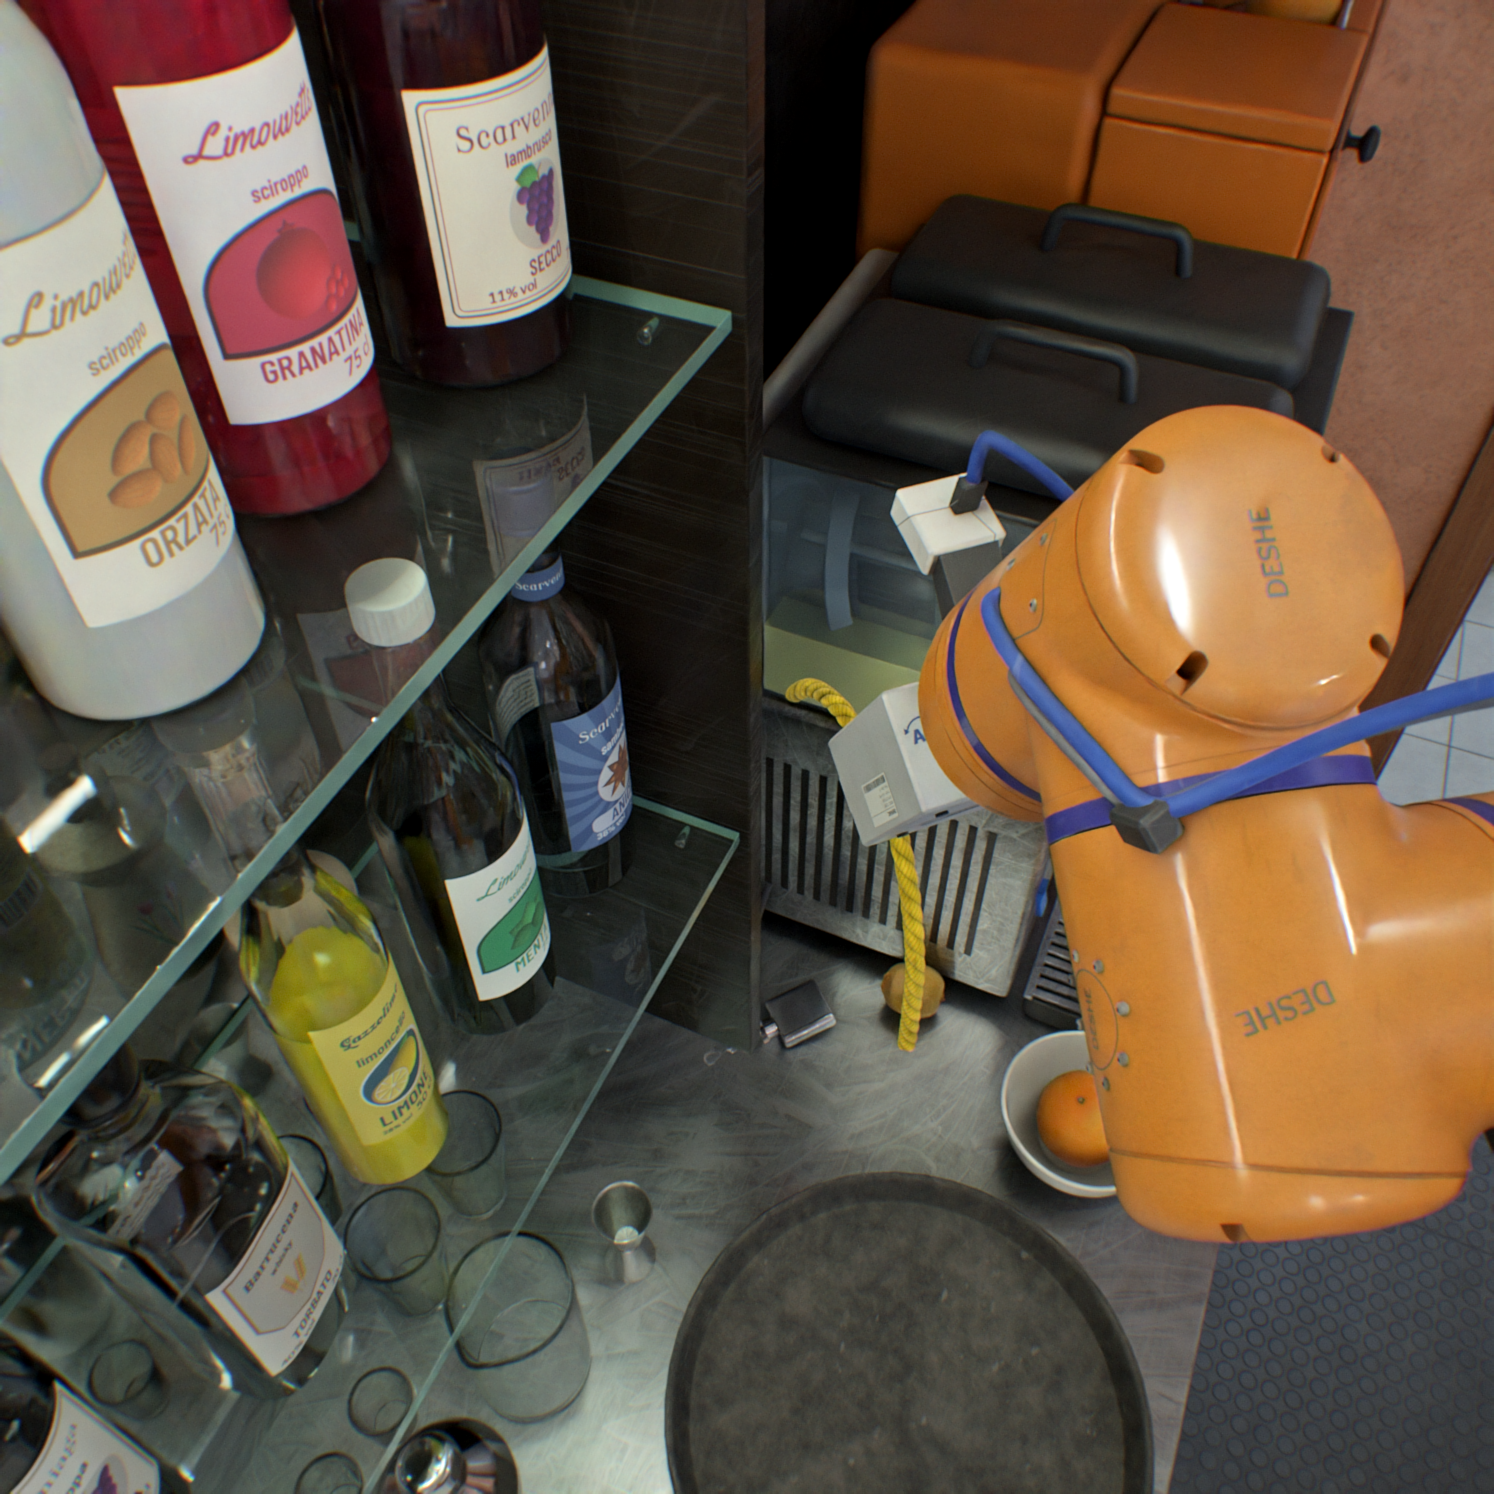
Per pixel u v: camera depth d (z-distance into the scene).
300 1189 0.576
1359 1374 1.832
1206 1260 1.040
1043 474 0.524
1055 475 0.526
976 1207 1.056
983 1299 1.016
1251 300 0.899
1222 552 0.367
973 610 0.463
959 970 1.171
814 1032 1.157
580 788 0.744
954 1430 0.954
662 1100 1.133
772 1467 0.938
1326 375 0.916
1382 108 1.312
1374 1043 0.352
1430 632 1.674
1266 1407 1.804
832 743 0.621
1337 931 0.357
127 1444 0.533
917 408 0.818
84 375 0.335
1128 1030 0.377
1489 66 1.251
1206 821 0.365
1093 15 1.049
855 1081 1.145
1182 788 0.368
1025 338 0.814
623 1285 1.028
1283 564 0.370
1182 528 0.366
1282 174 0.950
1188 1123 0.361
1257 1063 0.352
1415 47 1.265
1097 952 0.388
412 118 0.456
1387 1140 0.346
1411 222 1.371
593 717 0.711
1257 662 0.361
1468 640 2.826
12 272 0.310
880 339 0.867
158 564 0.380
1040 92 0.983
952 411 0.814
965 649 0.462
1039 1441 0.949
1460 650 2.807
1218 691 0.359
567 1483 0.935
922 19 1.045
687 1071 1.152
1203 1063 0.359
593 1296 1.023
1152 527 0.364
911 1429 0.955
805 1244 1.045
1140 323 0.892
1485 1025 0.358
